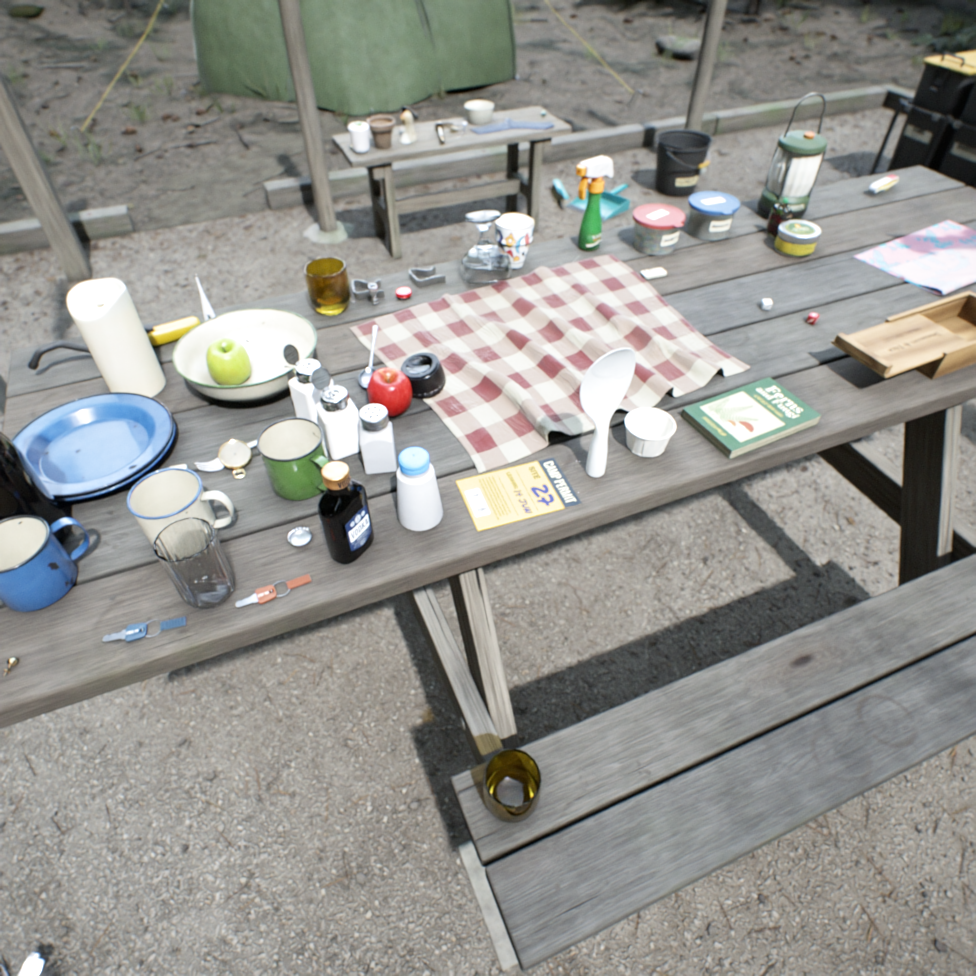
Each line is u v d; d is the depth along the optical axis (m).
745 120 4.131
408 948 1.180
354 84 4.253
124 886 1.252
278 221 3.295
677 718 1.017
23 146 2.505
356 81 4.258
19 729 1.469
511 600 1.700
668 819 0.915
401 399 1.014
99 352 1.006
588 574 1.756
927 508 1.329
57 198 2.694
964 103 3.113
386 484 0.939
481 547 0.858
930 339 1.101
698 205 1.434
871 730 1.001
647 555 1.799
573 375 1.085
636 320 1.234
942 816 1.328
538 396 1.075
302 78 2.701
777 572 1.755
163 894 1.242
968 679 1.058
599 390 0.853
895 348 1.084
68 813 1.345
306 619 0.810
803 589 1.717
